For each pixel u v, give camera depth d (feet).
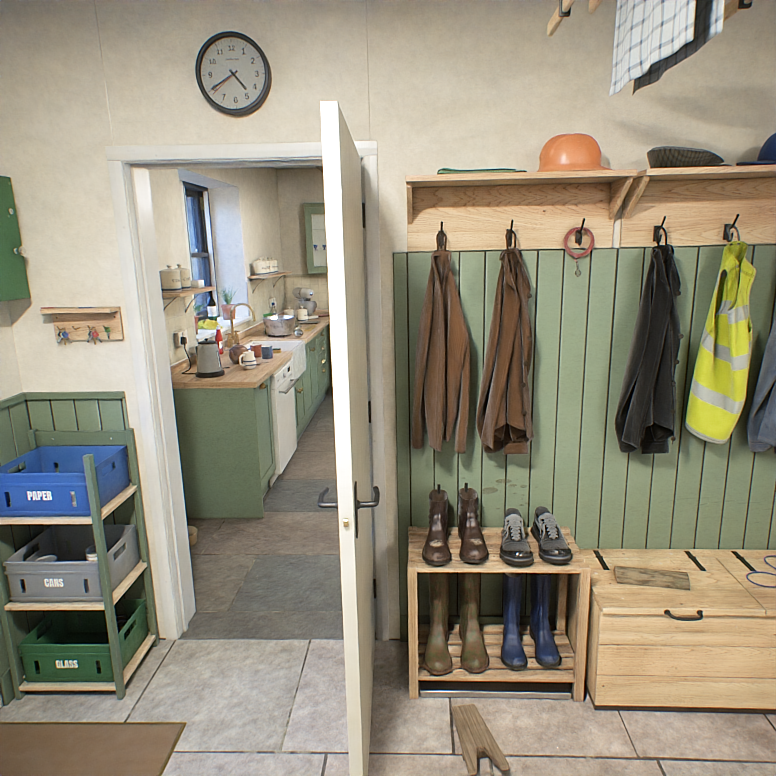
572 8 6.700
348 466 4.971
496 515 8.113
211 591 9.959
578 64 6.827
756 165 6.335
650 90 6.864
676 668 6.998
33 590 7.365
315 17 6.812
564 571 7.022
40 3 6.887
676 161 6.410
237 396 12.000
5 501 7.098
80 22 6.916
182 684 7.860
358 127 7.065
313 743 6.883
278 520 12.493
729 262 6.877
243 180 18.202
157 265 8.140
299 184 22.608
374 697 7.554
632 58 3.832
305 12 6.804
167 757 6.739
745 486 7.888
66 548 8.307
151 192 11.890
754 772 6.441
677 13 3.272
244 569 10.616
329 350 22.684
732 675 6.991
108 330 7.619
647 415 7.083
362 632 5.934
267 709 7.402
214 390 11.988
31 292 7.667
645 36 3.684
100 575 7.210
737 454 7.791
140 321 7.673
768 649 6.895
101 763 6.679
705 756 6.643
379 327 7.563
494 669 7.534
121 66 7.007
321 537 11.723
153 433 8.020
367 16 6.791
